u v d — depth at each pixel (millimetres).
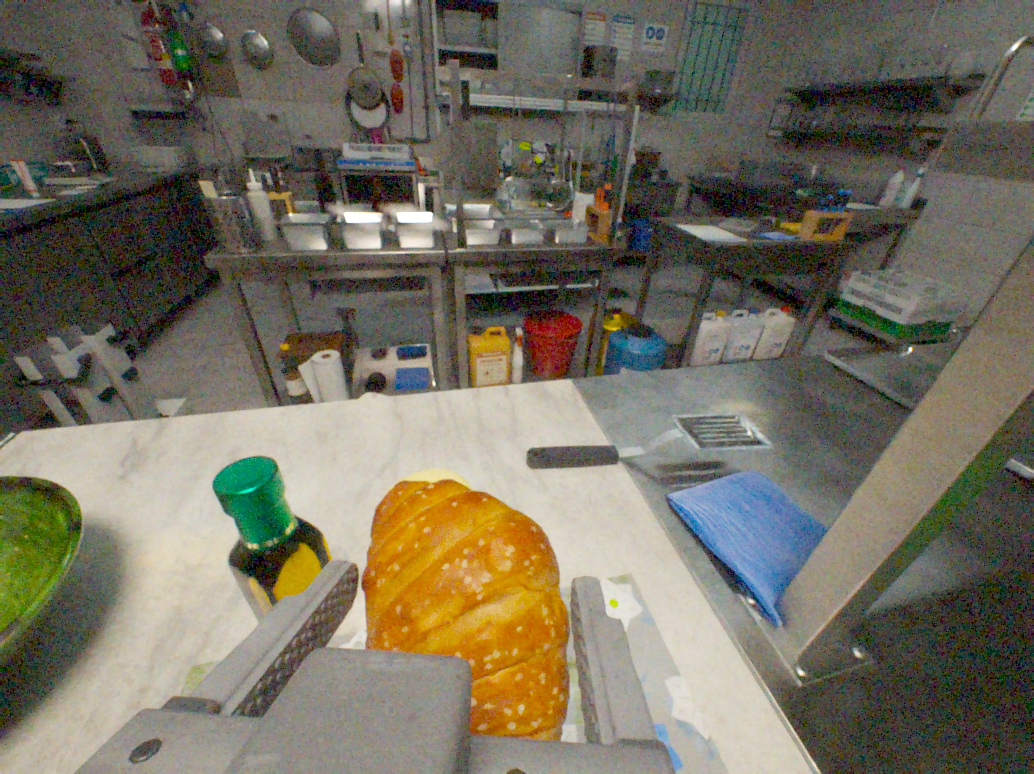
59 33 2767
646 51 3709
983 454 226
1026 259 199
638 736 97
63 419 1372
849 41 3334
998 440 221
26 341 1645
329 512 460
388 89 3421
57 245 1829
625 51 3669
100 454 519
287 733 60
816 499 509
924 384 758
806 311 3241
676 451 573
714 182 4042
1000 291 210
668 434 541
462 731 65
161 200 2624
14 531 362
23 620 269
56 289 1804
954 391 232
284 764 55
